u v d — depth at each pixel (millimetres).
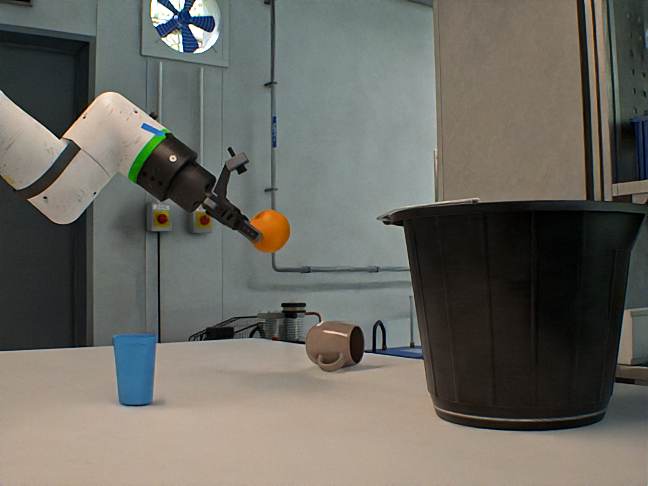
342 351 1420
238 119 3709
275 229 1181
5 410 995
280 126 3844
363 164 4135
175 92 3524
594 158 1342
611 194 1312
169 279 3475
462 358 870
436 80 1747
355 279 4075
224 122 3665
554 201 796
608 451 732
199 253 3566
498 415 852
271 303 3777
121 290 3344
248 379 1321
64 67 3422
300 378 1329
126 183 3375
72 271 3413
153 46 3455
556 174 1447
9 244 3260
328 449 779
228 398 1114
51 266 3362
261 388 1213
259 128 3774
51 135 1122
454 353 878
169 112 3504
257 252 3742
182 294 3509
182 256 3516
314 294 3923
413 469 691
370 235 4143
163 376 1363
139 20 3431
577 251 820
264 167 3782
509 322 833
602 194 1337
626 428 838
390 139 4250
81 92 3384
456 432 851
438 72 1741
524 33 1515
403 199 4286
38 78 3353
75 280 3393
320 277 3948
